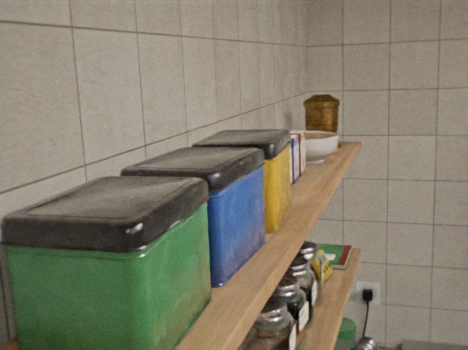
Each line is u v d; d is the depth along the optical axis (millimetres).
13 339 523
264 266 683
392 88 1877
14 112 529
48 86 577
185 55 913
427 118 1862
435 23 1796
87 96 646
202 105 991
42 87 568
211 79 1030
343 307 1335
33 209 464
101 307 433
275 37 1479
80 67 631
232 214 644
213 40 1035
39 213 450
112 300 429
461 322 1964
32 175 556
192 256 528
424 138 1878
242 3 1198
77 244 424
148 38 787
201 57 980
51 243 430
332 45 1908
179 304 498
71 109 616
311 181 1150
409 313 2015
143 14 771
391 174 1935
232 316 552
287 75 1626
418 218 1937
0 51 510
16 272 448
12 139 528
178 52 886
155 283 447
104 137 683
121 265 420
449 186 1884
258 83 1333
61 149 601
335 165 1312
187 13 917
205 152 726
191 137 946
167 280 470
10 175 526
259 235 740
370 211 1983
